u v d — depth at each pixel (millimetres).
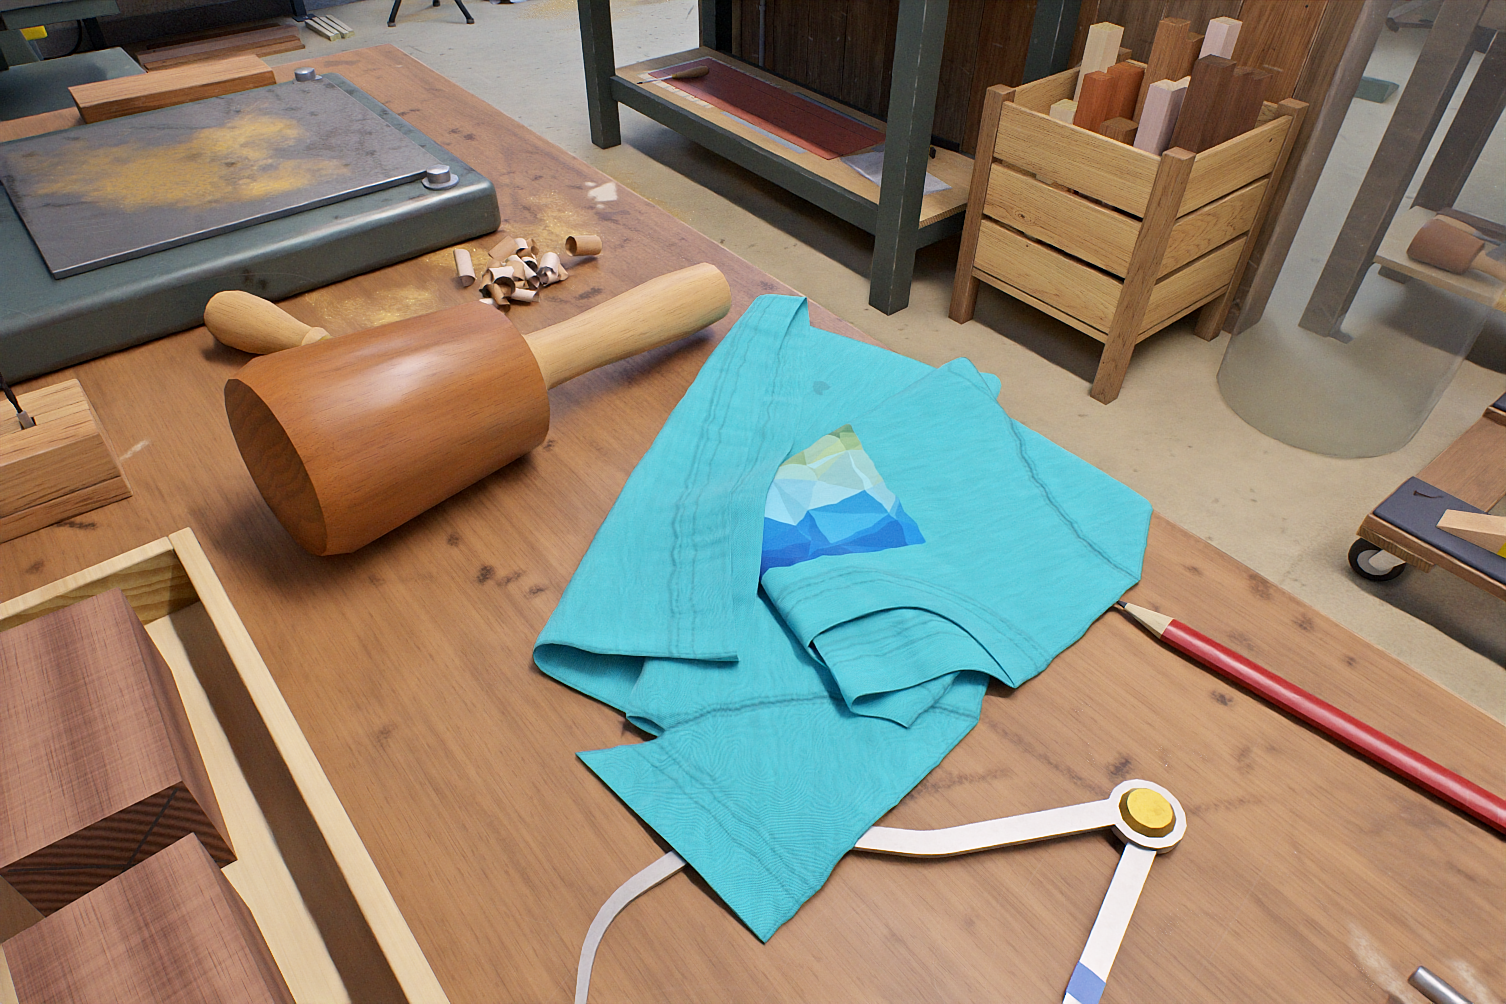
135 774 270
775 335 515
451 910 293
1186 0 1890
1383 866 305
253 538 411
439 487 394
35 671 296
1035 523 418
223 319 494
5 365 481
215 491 433
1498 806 314
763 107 2540
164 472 442
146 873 249
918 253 2375
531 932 288
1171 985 278
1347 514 1682
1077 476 441
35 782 268
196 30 3632
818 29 2691
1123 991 277
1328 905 296
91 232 531
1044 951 285
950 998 275
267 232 543
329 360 367
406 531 415
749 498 397
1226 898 297
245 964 232
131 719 283
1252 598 390
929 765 328
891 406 458
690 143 2872
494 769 329
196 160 603
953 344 2073
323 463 352
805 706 341
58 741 278
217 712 339
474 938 286
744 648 355
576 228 625
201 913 241
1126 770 330
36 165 596
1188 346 2075
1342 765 333
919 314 2163
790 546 386
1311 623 380
